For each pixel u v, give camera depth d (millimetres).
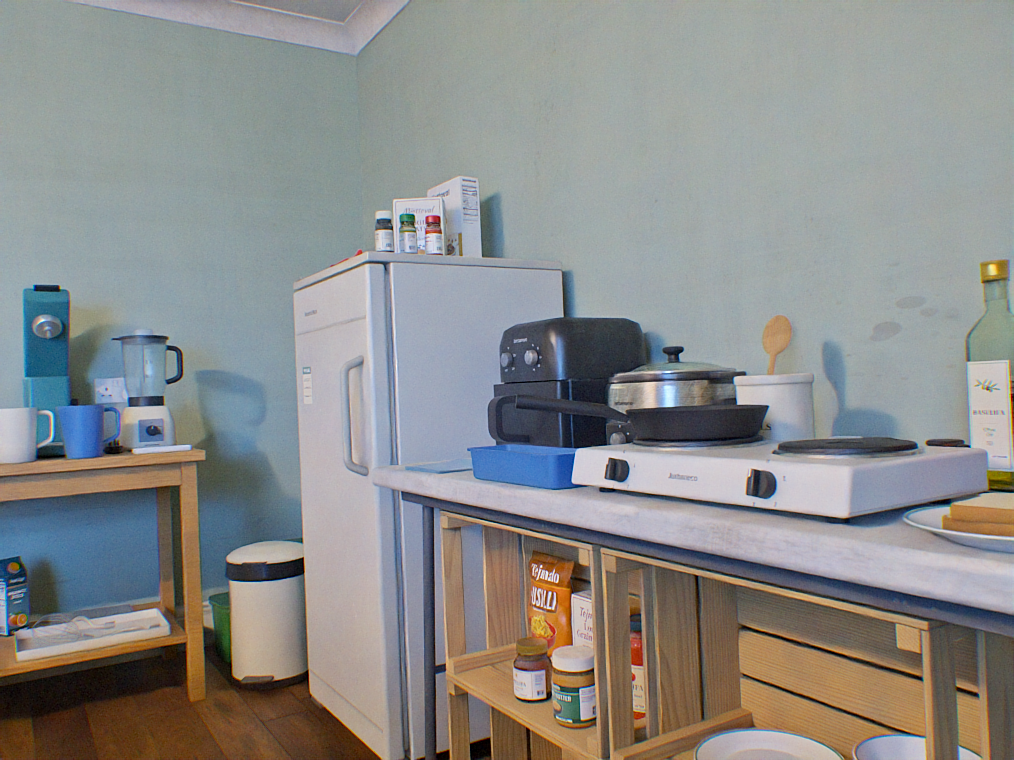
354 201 3376
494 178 2496
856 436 1361
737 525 897
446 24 2725
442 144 2777
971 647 1010
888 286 1405
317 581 2206
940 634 788
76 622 2548
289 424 3208
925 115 1339
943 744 785
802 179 1547
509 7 2393
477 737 1961
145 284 2948
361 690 1955
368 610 1900
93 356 2853
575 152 2145
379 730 1863
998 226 1247
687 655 1276
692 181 1790
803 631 1223
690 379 1459
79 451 2324
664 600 1254
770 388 1281
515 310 2052
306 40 3277
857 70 1441
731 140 1692
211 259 3071
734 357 1704
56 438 2638
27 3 2779
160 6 2984
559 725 1350
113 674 2733
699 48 1760
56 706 2463
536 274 2089
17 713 2419
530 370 1771
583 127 2113
